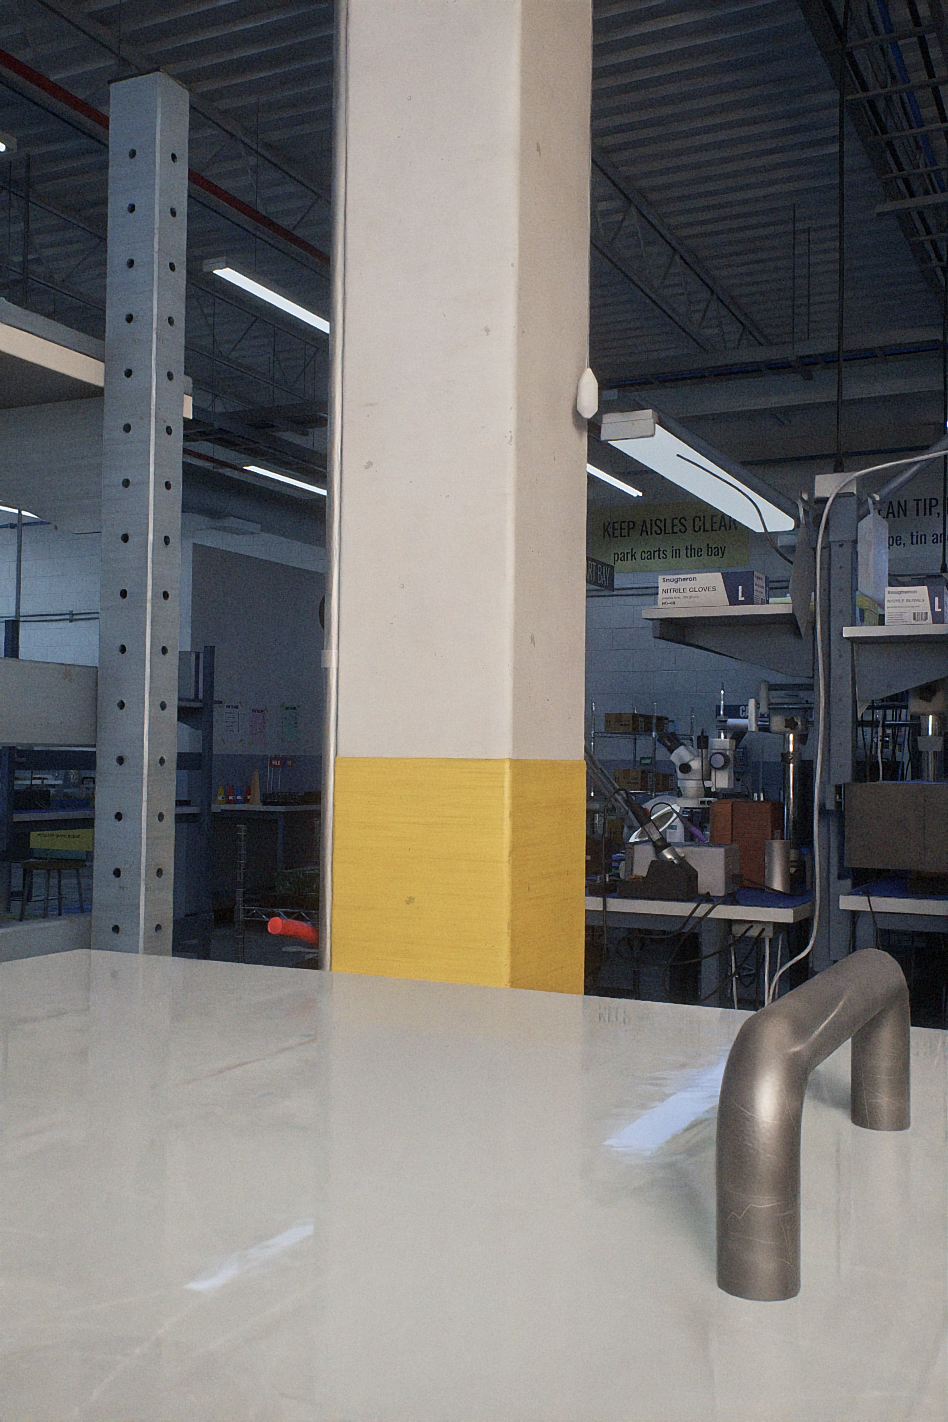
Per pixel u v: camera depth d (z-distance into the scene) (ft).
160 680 4.088
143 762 4.030
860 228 28.315
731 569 39.965
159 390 4.092
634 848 10.905
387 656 4.542
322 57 21.694
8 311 3.818
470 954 4.356
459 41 4.515
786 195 26.891
